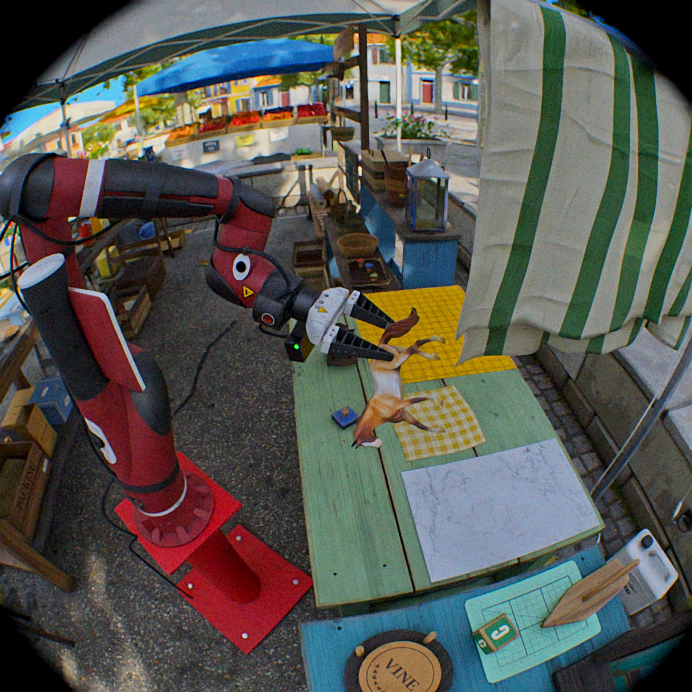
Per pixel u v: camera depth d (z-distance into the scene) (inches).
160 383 24.05
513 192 14.31
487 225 15.07
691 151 12.39
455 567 24.96
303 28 84.76
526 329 21.95
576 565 17.11
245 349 86.85
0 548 36.05
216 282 24.79
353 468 32.33
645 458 47.90
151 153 99.66
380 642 14.97
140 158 93.67
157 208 18.64
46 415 54.86
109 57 72.69
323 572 25.28
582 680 11.22
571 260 16.53
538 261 17.43
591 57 9.75
